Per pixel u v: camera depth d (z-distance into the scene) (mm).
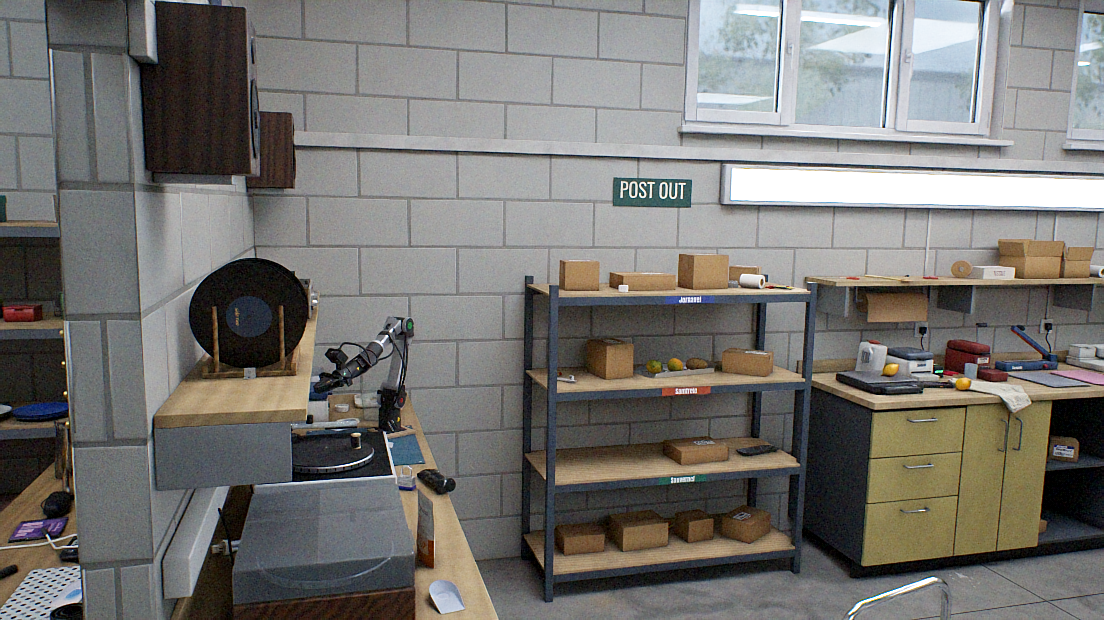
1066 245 4653
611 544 3929
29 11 3216
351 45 3548
